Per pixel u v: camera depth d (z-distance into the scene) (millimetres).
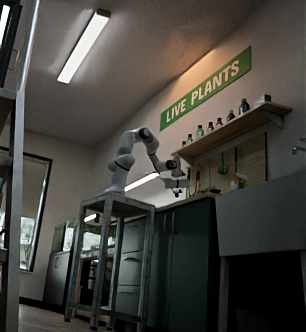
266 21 2877
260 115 2545
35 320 2003
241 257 1861
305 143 2269
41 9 3512
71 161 6101
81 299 4150
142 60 3912
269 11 2872
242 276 2010
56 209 5820
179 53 3702
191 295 2061
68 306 2623
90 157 6187
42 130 6012
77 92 4744
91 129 5636
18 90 845
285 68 2572
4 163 673
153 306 2396
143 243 2718
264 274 2038
